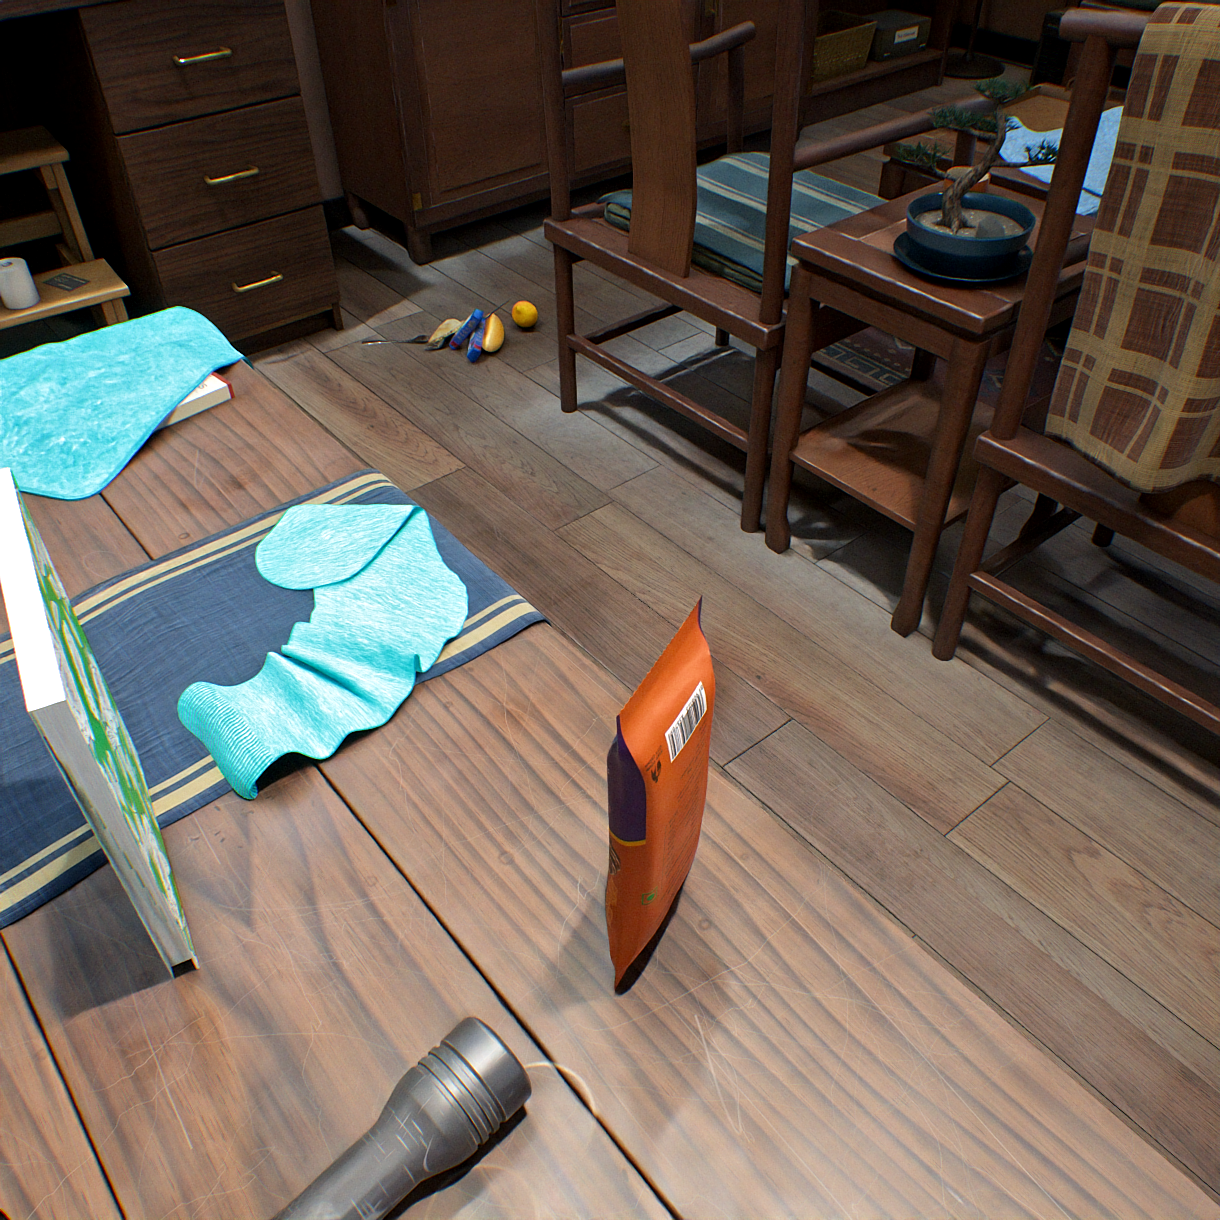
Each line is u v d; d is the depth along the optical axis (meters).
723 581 1.895
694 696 0.437
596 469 2.162
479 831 0.595
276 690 0.671
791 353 1.688
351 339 2.589
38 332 2.641
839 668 1.729
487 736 0.647
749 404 2.338
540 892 0.565
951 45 4.377
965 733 1.623
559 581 1.902
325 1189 0.426
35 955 0.542
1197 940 1.358
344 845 0.590
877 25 3.789
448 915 0.556
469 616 0.726
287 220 2.372
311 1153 0.468
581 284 2.796
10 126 2.434
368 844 0.590
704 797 0.499
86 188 2.402
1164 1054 1.249
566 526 2.021
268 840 0.593
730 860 0.578
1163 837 1.476
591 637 1.793
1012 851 1.463
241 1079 0.493
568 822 0.599
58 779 0.626
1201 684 1.691
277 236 2.376
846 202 1.976
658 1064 0.495
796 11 1.408
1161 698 1.442
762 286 1.689
